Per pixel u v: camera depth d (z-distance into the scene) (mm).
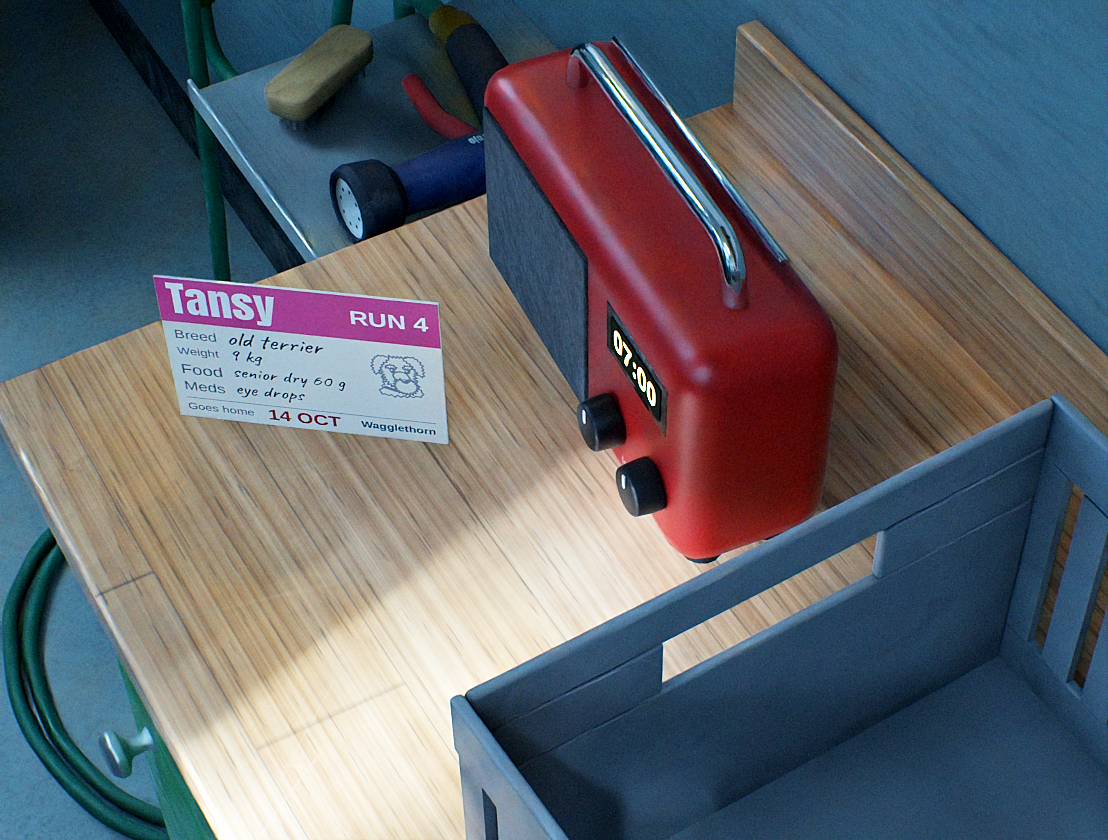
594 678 865
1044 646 1015
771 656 930
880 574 936
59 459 1163
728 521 1067
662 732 922
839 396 1187
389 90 1560
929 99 1173
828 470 1151
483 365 1206
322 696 1056
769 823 995
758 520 1077
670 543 1092
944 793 1004
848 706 1003
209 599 1097
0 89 2809
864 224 1254
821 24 1244
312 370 1140
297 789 1020
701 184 1025
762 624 1083
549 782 897
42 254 2591
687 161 1085
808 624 929
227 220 2626
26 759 2100
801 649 941
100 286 2551
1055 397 926
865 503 890
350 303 1098
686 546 1078
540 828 788
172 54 2646
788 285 1026
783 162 1313
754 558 870
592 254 1060
